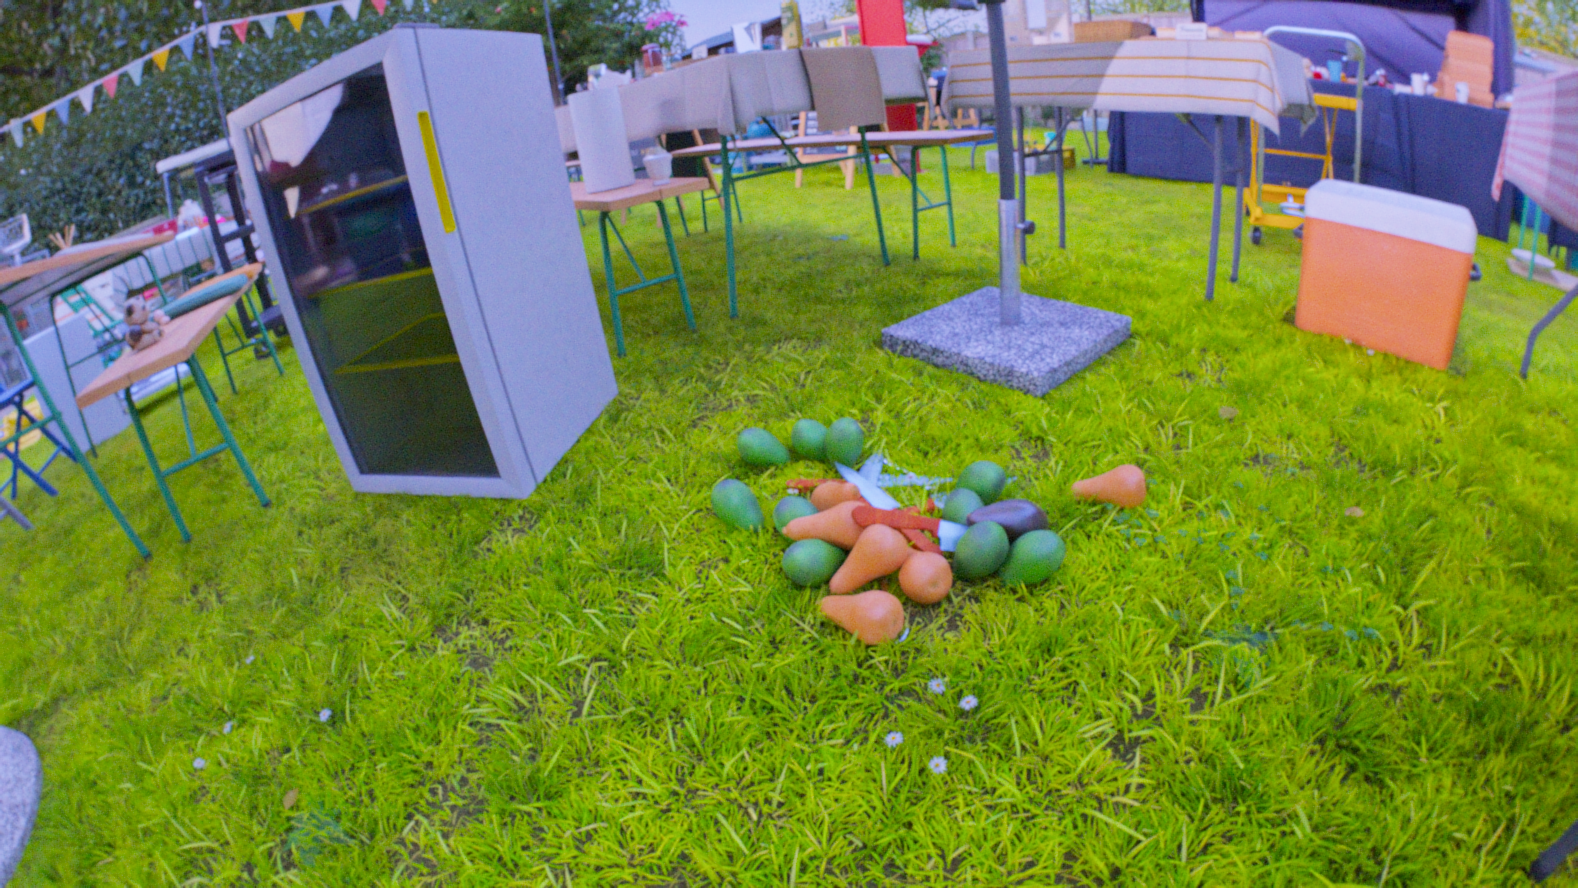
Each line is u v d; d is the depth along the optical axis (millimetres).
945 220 2878
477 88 996
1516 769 302
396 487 1235
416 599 920
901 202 3544
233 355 2960
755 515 982
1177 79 1286
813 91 1581
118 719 666
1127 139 3627
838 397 1345
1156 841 442
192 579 1038
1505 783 300
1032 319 1499
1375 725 430
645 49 1898
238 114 901
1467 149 1926
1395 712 446
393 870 519
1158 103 1356
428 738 668
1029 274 1978
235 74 8752
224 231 3057
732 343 1731
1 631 853
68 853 411
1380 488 747
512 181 1118
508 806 581
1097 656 642
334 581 992
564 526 1054
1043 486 966
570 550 1022
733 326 1867
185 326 1220
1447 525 639
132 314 1045
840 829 543
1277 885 354
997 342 1399
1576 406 724
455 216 973
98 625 889
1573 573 451
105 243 1378
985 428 1180
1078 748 559
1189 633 631
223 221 3746
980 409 1249
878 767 588
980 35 8827
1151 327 1454
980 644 708
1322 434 943
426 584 966
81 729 630
